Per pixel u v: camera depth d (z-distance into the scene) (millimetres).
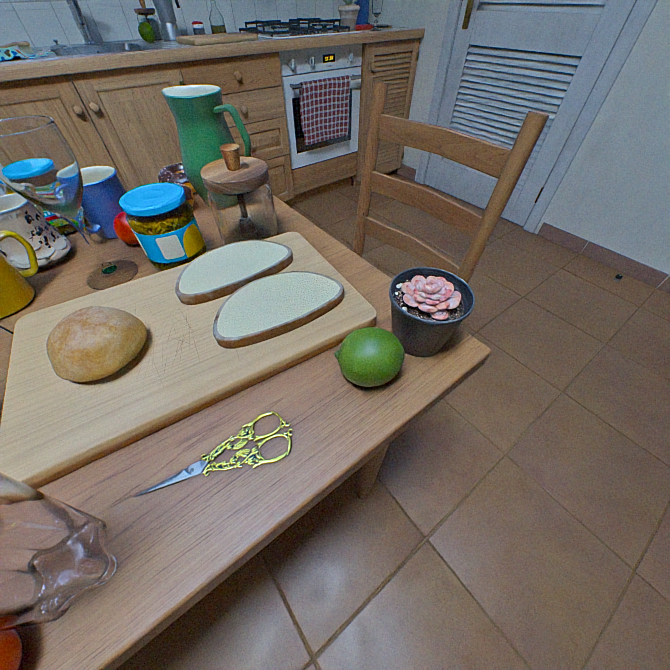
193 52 1312
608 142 1482
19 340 351
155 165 1498
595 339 1355
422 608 768
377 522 895
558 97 1571
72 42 1472
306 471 273
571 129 1572
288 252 437
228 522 247
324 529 884
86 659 196
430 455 1023
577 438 1056
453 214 658
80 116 1239
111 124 1311
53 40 1365
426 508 918
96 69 1171
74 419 285
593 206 1646
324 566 827
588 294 1556
